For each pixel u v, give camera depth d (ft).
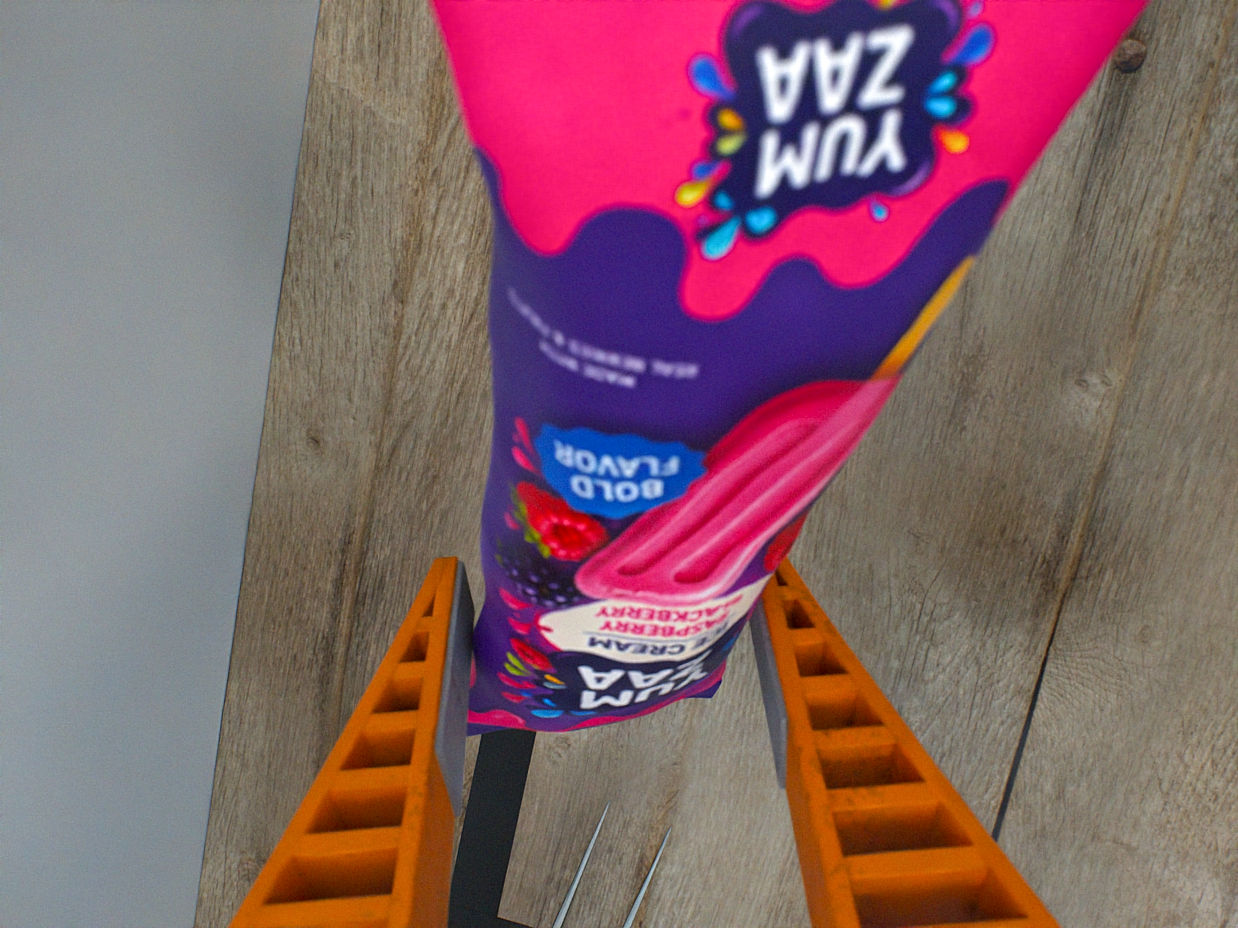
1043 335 1.055
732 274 0.285
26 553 0.906
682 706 1.187
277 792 1.308
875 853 0.444
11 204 0.803
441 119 1.145
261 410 1.230
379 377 1.203
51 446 0.905
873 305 0.306
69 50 0.824
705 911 1.217
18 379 0.851
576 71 0.243
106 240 0.913
